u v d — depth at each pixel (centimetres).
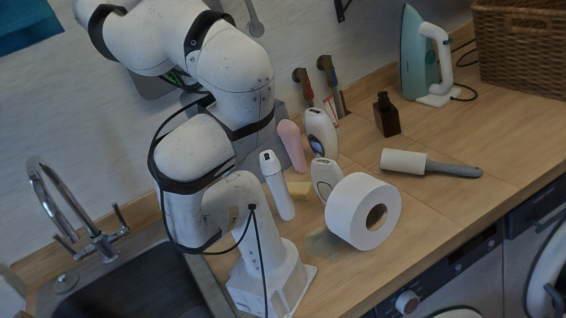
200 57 47.2
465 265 96.9
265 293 61.6
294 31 120.3
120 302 109.3
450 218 86.6
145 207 117.5
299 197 104.7
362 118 129.7
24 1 65.0
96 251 105.6
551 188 99.3
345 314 76.2
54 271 111.9
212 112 51.9
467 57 142.2
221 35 46.9
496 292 109.7
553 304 123.1
